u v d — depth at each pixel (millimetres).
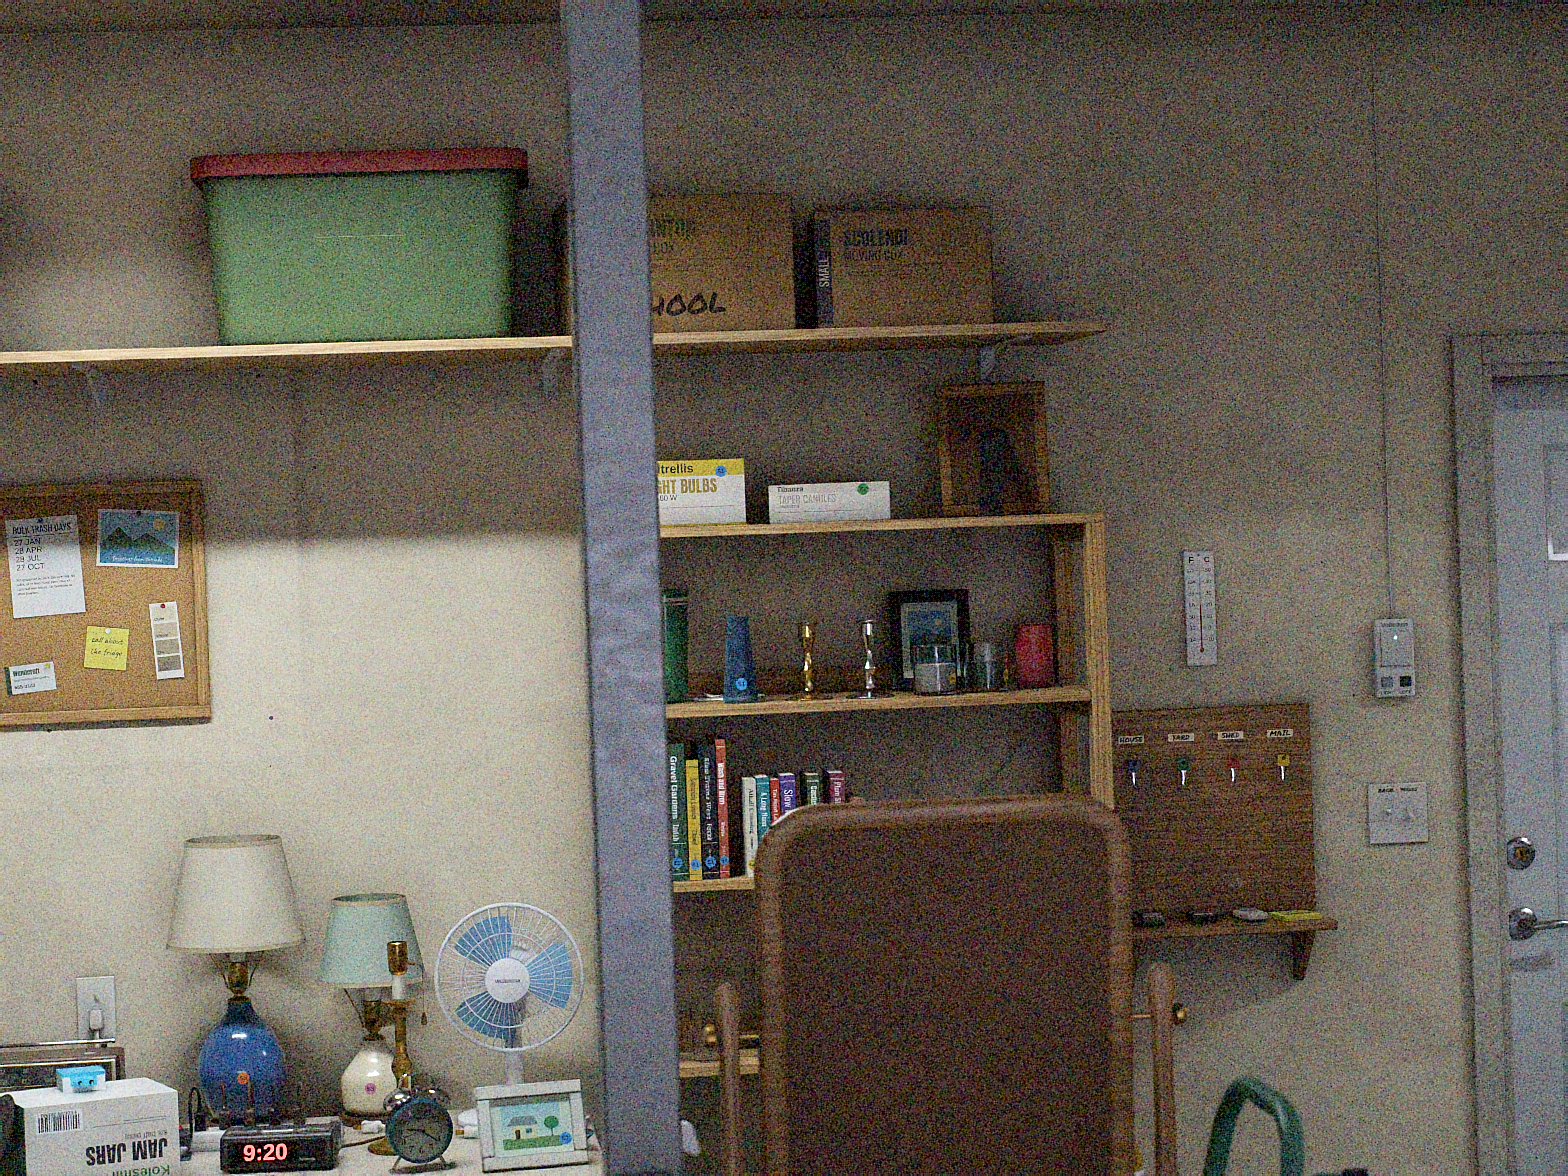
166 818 6317
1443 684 6582
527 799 6390
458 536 6370
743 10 6300
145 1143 5667
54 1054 6049
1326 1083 6566
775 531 6066
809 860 4076
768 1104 4103
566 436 6389
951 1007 4117
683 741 6421
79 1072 5723
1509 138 6582
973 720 6481
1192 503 6523
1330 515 6553
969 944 4111
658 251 6041
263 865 6093
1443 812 6585
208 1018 6331
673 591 6195
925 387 6463
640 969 3946
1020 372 6483
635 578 3939
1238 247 6526
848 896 4087
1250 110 6525
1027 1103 4142
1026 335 6078
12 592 6269
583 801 6402
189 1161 5865
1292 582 6546
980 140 6468
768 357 6429
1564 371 6596
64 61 6279
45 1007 6298
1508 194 6583
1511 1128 6604
